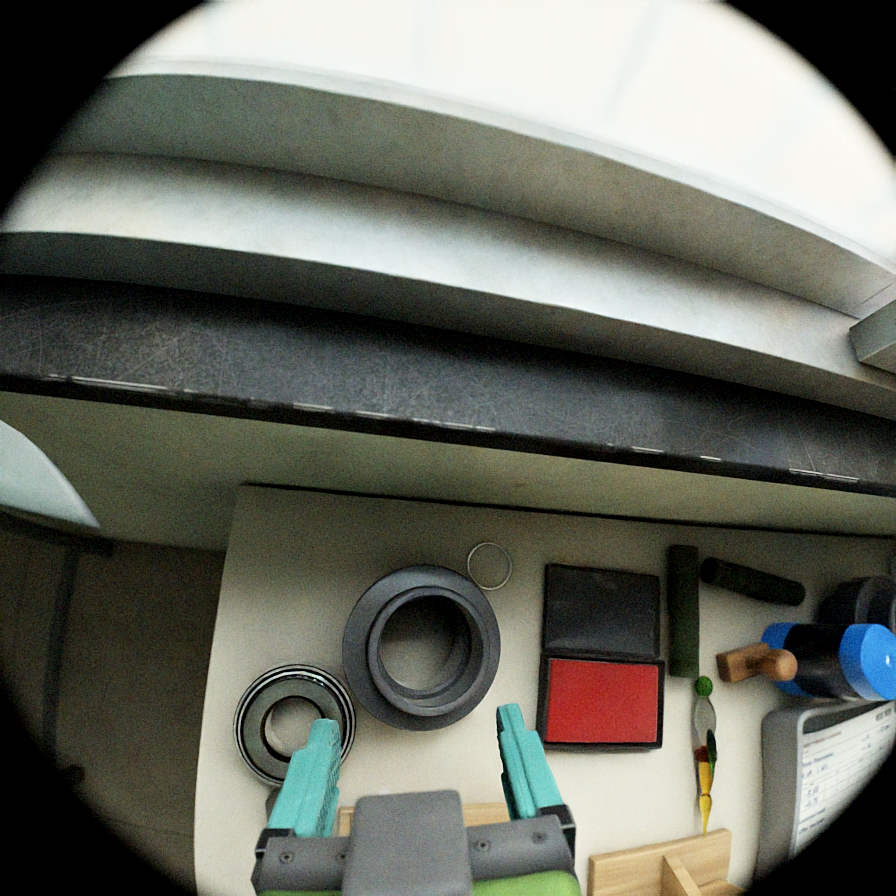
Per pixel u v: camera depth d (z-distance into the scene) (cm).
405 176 17.4
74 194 14.9
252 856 27.2
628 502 37.4
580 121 15.6
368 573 35.3
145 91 13.3
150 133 15.0
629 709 35.3
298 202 17.0
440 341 20.0
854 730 40.1
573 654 35.5
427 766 31.9
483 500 38.9
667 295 20.1
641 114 15.1
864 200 17.0
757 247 19.6
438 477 32.5
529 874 11.8
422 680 33.8
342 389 18.2
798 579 44.9
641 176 16.7
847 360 22.3
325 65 13.9
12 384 15.8
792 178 16.8
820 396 24.2
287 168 17.0
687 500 36.1
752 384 23.5
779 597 41.2
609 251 20.1
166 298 17.6
